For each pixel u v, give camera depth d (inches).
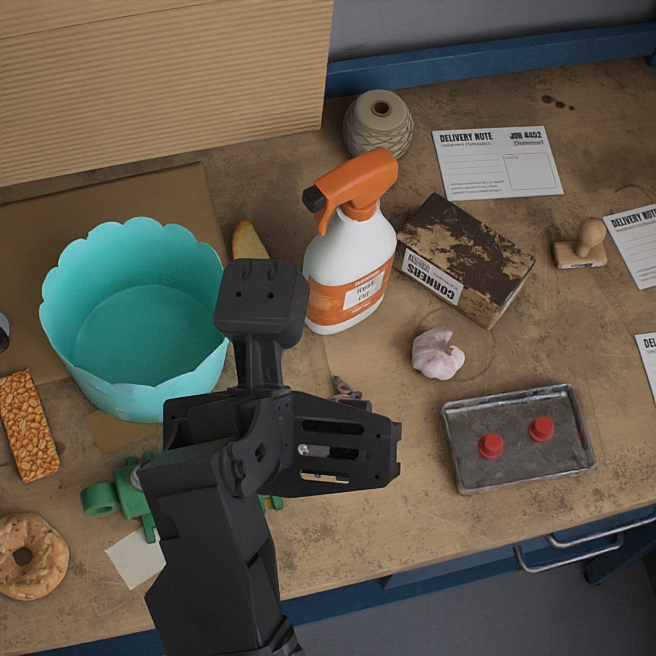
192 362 42.50
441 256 43.07
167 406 25.06
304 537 39.56
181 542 19.88
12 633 36.96
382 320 44.18
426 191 47.45
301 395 23.81
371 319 44.17
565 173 48.52
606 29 49.56
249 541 20.00
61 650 62.71
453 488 40.87
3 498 39.40
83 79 31.69
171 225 40.05
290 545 39.37
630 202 48.01
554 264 46.08
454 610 72.62
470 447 41.61
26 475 39.35
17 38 29.24
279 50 32.95
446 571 49.86
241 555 19.57
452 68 48.75
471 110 49.91
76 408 41.39
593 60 50.85
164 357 42.51
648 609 73.33
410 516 40.22
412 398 42.59
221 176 47.11
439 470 41.19
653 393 43.30
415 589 66.17
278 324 22.36
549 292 45.38
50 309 39.31
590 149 49.32
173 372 42.22
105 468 40.30
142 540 39.04
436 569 48.57
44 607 37.53
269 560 21.04
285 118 36.35
